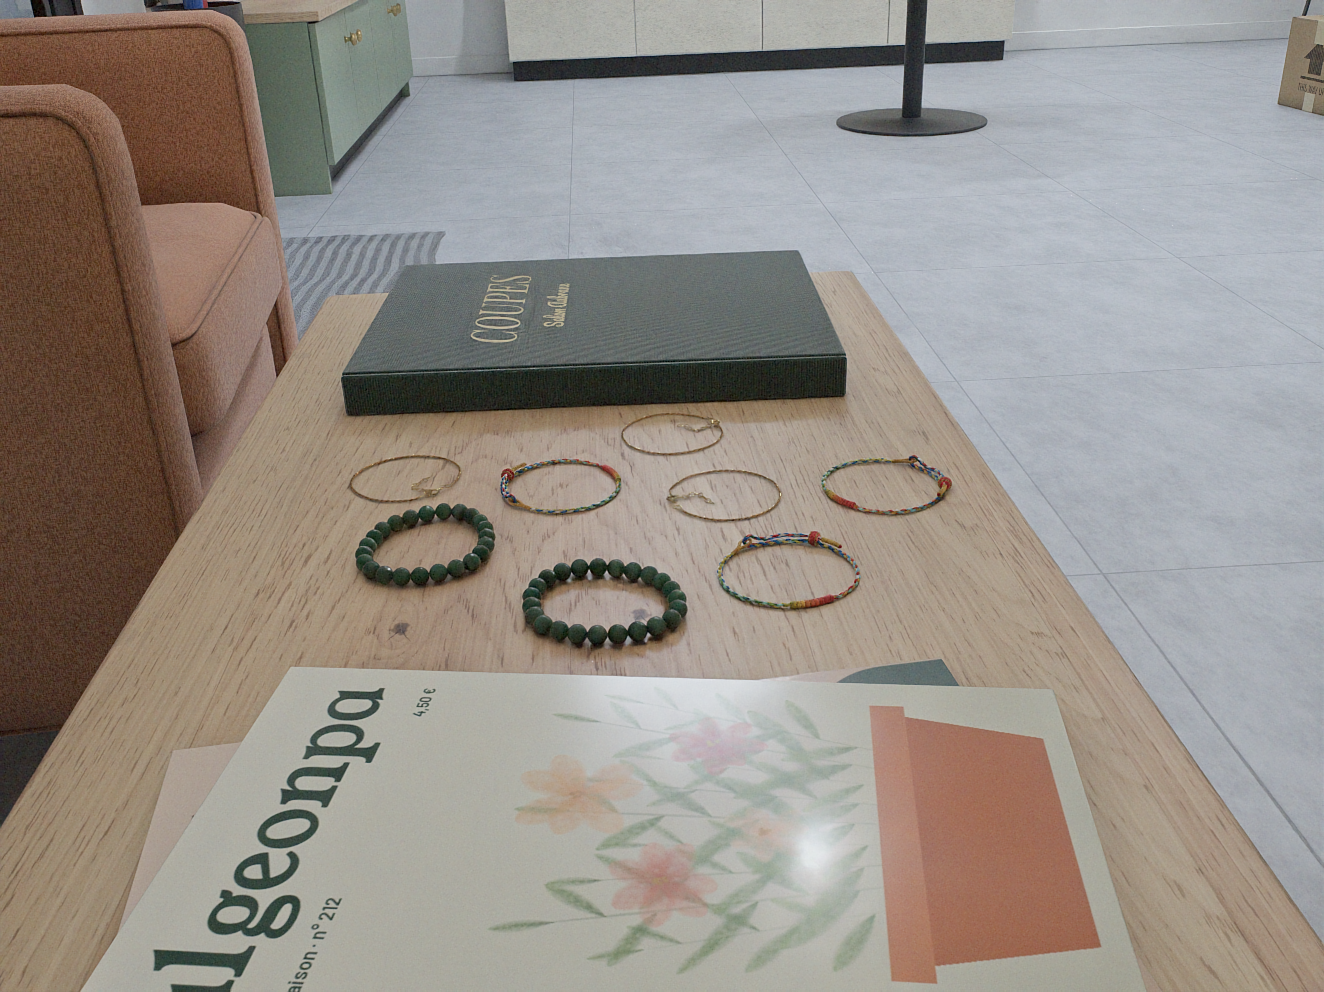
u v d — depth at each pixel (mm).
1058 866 367
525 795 404
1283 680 1201
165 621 531
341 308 922
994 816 388
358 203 3177
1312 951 350
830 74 4934
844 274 956
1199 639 1269
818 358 722
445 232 2878
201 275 1060
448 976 338
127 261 823
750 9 4940
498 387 725
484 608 531
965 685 469
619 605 530
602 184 3279
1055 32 5354
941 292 2340
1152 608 1324
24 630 907
